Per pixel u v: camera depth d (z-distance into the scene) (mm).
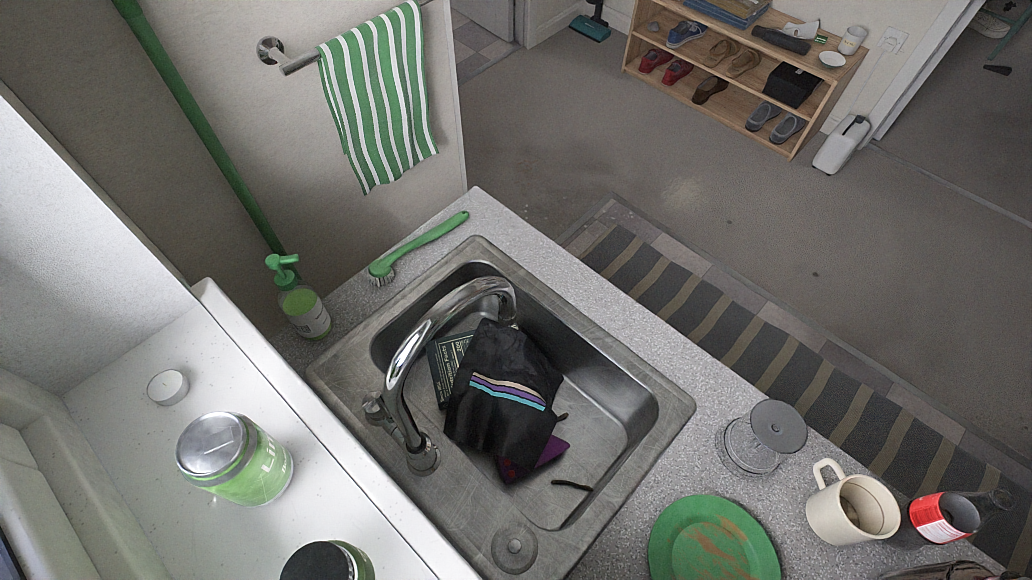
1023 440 1772
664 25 2673
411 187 1378
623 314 972
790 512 788
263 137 970
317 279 1316
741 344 1952
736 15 2274
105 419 580
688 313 2022
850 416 1805
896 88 2267
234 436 452
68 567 416
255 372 612
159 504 533
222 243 1041
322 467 554
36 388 554
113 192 831
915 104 2731
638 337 946
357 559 457
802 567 748
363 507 533
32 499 444
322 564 428
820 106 2226
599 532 767
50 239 490
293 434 573
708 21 2345
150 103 795
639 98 2735
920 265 2166
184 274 1018
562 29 3071
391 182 1183
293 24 887
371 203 1299
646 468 817
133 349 627
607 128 2605
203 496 537
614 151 2516
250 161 980
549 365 1072
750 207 2330
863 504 763
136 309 601
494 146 2527
